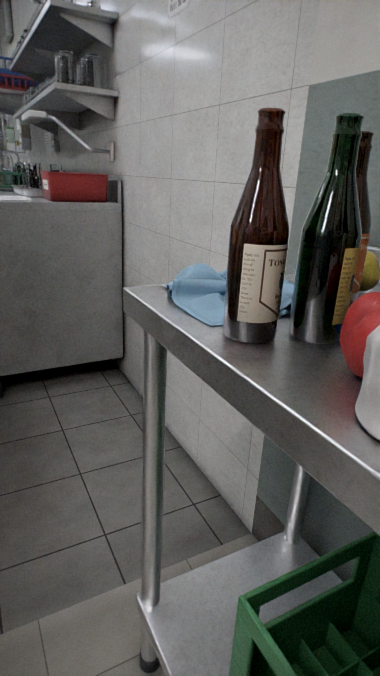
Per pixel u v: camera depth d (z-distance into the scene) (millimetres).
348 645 723
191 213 1375
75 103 2069
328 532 982
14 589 1082
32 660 927
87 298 2005
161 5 1379
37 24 1836
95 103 1844
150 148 1596
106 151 1966
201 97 1234
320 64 832
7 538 1229
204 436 1495
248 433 1235
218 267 1268
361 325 355
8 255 1781
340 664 747
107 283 2025
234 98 1094
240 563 953
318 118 854
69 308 1980
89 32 1744
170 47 1361
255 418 369
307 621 718
